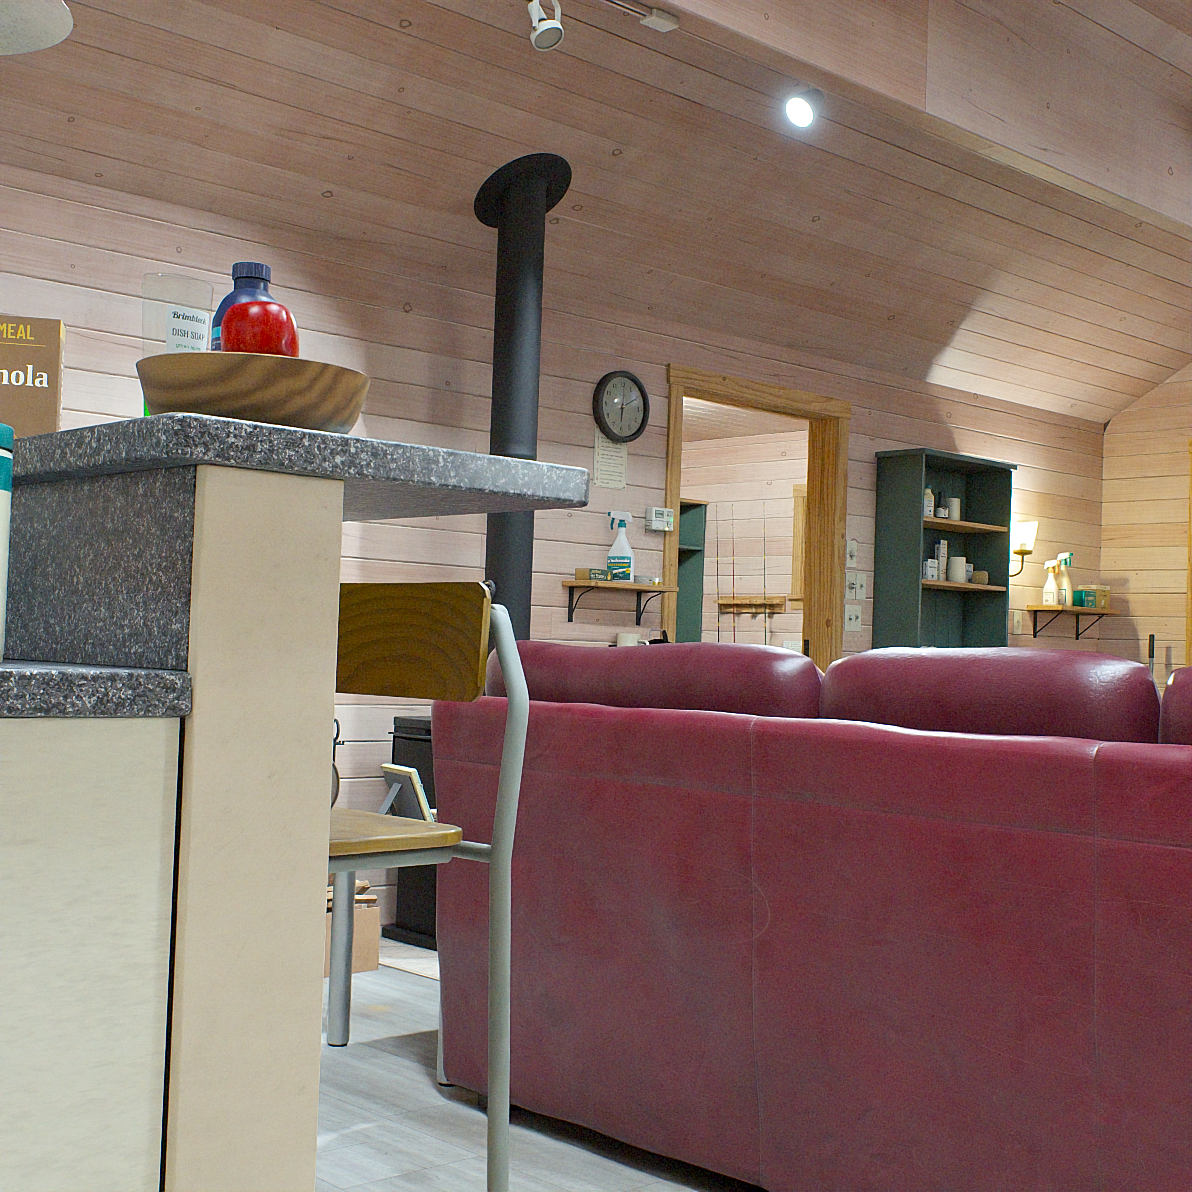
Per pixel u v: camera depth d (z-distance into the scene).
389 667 1.776
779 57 4.580
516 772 1.617
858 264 6.379
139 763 1.237
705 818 2.769
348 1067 3.572
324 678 1.335
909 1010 2.465
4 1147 1.165
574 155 5.243
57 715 1.182
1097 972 2.229
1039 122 5.439
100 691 1.203
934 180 6.028
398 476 1.367
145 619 1.315
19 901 1.173
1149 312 7.564
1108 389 8.186
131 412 4.759
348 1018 3.761
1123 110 5.820
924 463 7.034
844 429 7.027
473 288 5.639
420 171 5.075
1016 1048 2.324
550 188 5.334
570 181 5.348
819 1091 2.601
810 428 7.119
